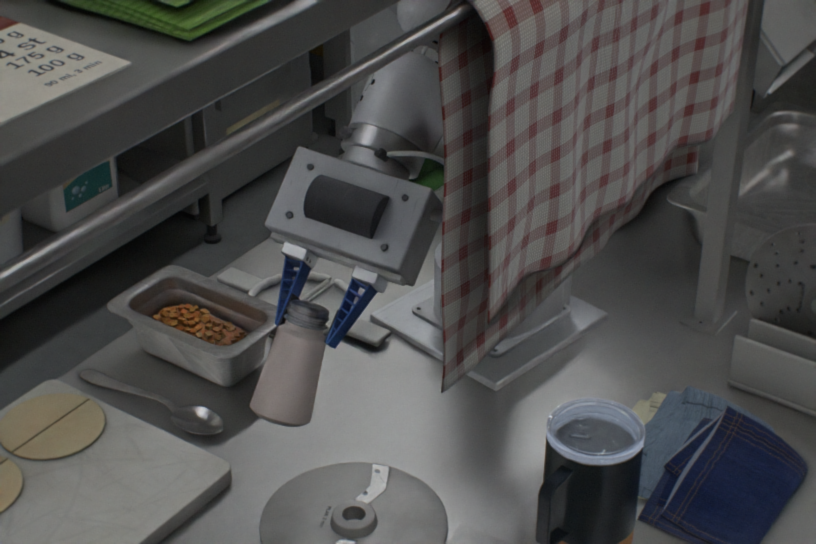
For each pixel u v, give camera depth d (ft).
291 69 12.294
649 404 5.161
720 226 5.376
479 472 4.889
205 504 4.754
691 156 5.138
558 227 4.073
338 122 12.839
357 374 5.337
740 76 5.072
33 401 5.090
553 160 3.937
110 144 2.557
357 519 4.698
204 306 5.460
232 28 2.797
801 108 6.623
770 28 5.779
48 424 4.986
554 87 3.814
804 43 5.880
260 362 5.327
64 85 2.574
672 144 4.686
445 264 3.937
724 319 5.605
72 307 11.031
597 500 4.397
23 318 10.911
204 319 5.314
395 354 5.439
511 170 3.753
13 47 2.706
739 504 4.661
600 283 5.835
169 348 5.294
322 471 4.861
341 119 12.803
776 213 6.268
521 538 4.628
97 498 4.692
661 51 4.410
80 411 5.044
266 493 4.802
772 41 5.751
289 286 4.647
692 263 5.958
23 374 10.339
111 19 2.831
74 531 4.566
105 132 2.538
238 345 5.113
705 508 4.661
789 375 5.128
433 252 6.026
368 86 4.635
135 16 2.791
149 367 5.372
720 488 4.700
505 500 4.775
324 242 4.535
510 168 3.746
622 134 4.276
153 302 5.460
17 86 2.571
